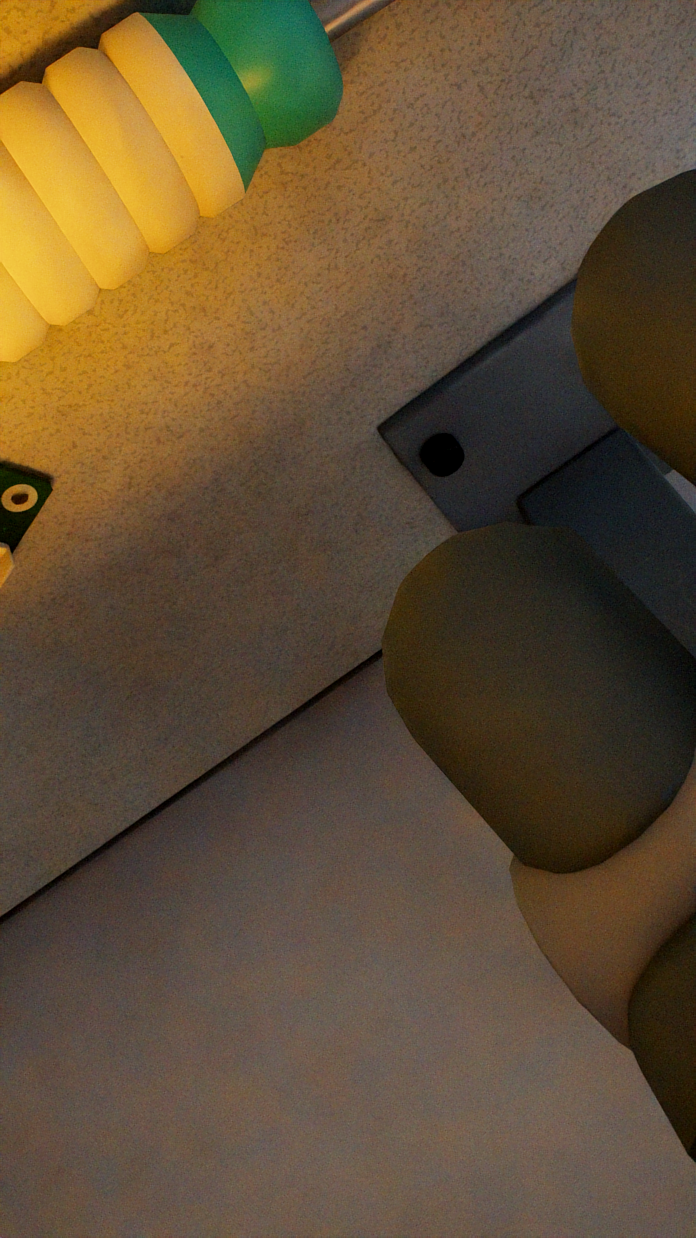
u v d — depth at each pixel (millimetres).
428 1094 285
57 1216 319
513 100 196
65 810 299
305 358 220
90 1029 339
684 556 243
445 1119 281
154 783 306
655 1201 252
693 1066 82
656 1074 87
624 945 90
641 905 90
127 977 340
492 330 234
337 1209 284
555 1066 274
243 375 217
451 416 242
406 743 329
